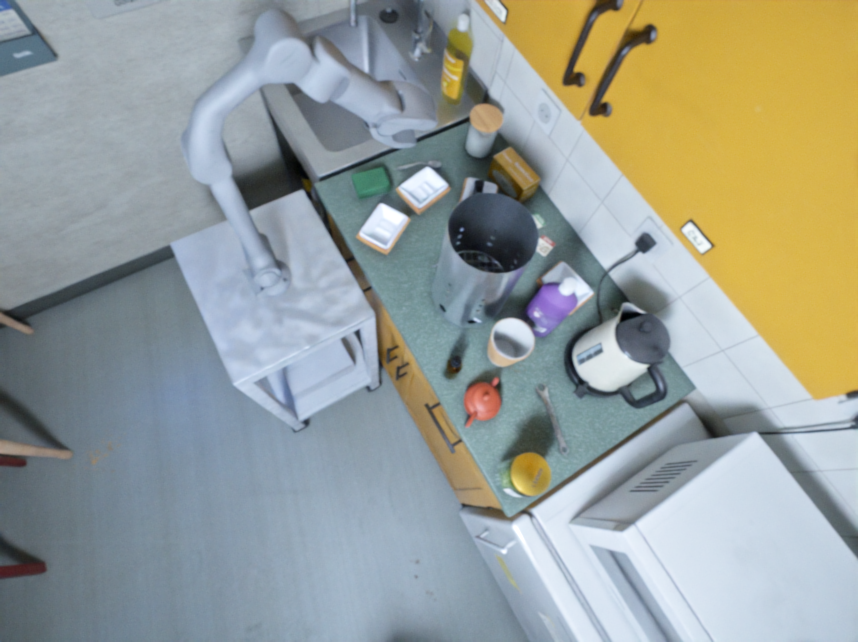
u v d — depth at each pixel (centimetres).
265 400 127.5
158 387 189.3
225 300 112.9
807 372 54.3
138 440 181.2
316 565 170.6
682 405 116.3
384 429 190.8
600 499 106.0
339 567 171.0
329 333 112.1
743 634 74.1
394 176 128.4
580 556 101.2
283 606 165.0
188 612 161.9
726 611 75.2
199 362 194.5
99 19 110.7
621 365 94.4
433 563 174.1
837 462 88.1
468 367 109.8
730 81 47.2
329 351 168.1
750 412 101.3
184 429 184.1
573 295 95.5
